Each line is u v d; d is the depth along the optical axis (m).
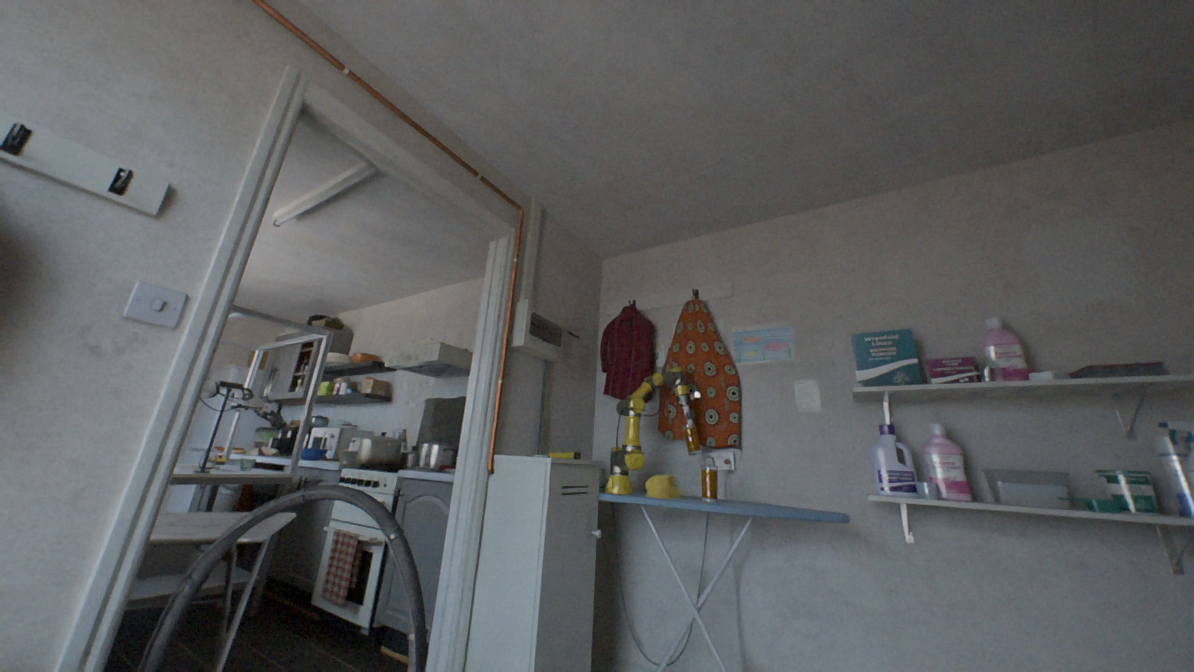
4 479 0.747
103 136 0.903
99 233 0.881
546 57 1.434
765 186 2.019
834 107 1.565
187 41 1.047
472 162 1.867
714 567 1.919
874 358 1.708
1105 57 1.330
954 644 1.454
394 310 4.039
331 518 2.624
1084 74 1.388
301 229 2.872
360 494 0.901
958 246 1.791
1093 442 1.423
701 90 1.526
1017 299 1.638
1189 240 1.445
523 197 2.158
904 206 1.949
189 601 0.893
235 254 1.071
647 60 1.424
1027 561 1.422
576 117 1.677
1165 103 1.475
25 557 0.756
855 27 1.283
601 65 1.451
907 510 1.513
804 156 1.815
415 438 3.307
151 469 0.894
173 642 2.136
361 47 1.435
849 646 1.596
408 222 2.697
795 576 1.749
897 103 1.534
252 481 2.546
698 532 2.000
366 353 3.745
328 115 1.330
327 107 1.323
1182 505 1.235
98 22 0.917
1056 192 1.672
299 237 2.987
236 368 4.331
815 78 1.455
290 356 4.228
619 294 2.669
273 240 3.055
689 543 2.006
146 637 2.173
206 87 1.069
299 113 1.256
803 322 2.032
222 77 1.101
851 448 1.779
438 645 1.485
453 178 1.758
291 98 1.232
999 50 1.327
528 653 1.401
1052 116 1.551
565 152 1.870
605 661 2.036
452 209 1.788
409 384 3.559
